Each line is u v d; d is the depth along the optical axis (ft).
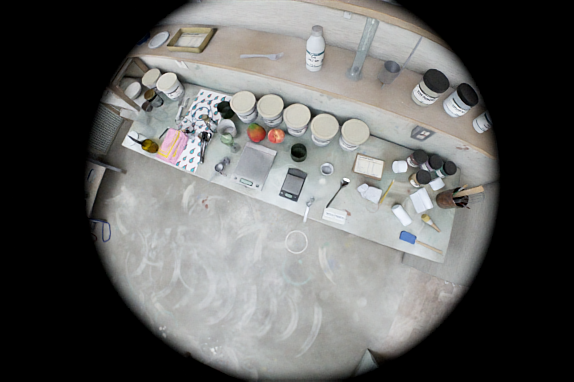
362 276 5.616
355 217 3.178
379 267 5.650
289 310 5.479
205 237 6.078
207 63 2.062
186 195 6.422
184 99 3.839
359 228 3.135
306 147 3.497
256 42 2.081
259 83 3.231
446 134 1.755
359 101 1.847
